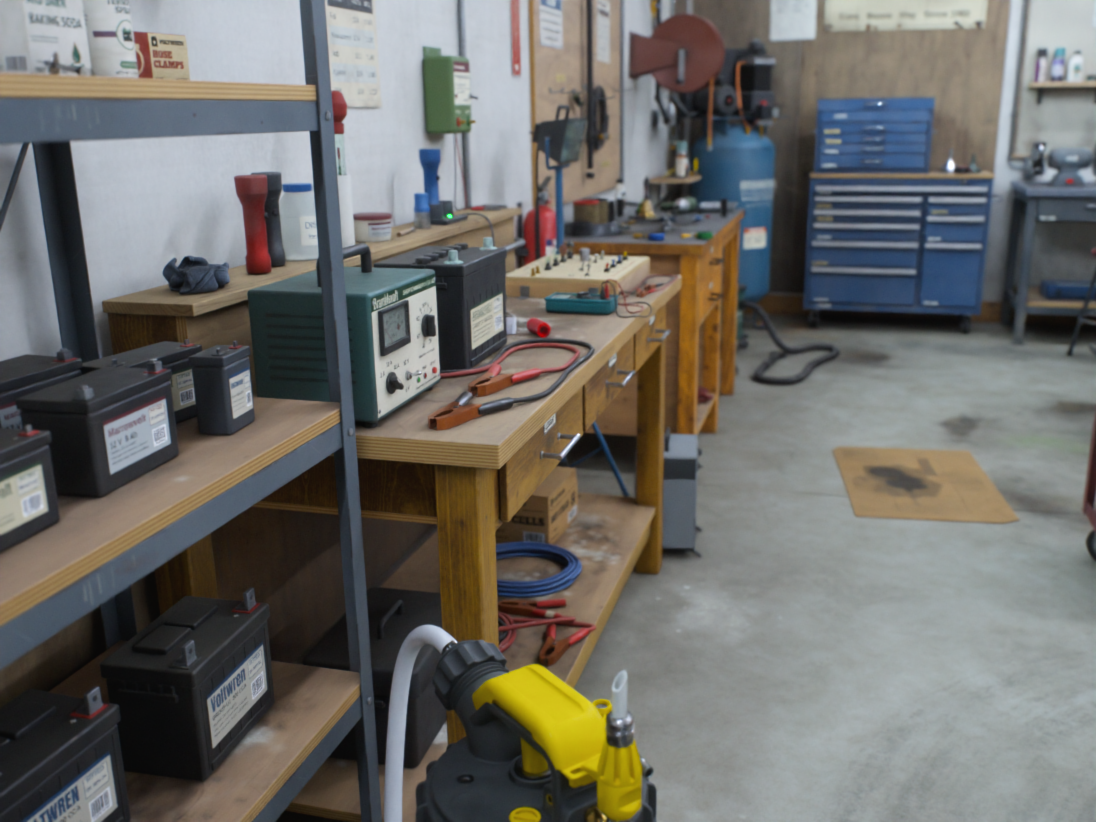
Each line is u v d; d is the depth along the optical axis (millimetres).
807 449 4346
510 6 3455
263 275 1847
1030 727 2383
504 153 3494
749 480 3994
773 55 6740
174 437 1229
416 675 1832
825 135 6395
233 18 1957
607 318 2400
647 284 2800
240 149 2005
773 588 3092
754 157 6245
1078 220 5914
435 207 2638
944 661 2672
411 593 2126
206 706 1318
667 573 3203
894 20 6494
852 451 4300
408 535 2881
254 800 1289
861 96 6666
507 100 3491
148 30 1728
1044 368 5624
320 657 1881
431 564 2757
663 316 2918
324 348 1561
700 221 4443
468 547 1581
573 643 2322
